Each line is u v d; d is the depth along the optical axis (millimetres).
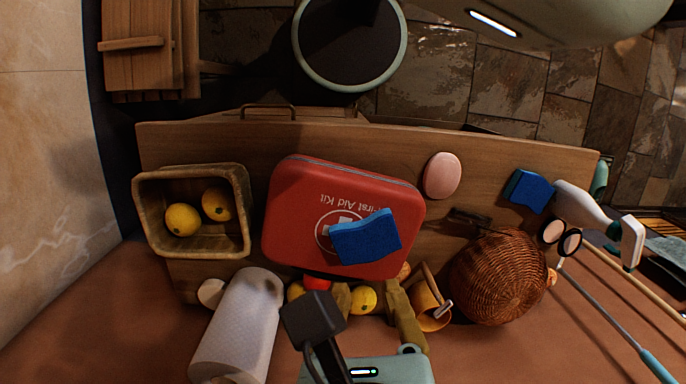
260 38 1003
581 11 77
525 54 1072
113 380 357
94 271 612
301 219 403
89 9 519
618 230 344
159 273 659
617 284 694
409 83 1113
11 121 366
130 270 648
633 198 1433
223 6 936
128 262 678
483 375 451
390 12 825
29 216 429
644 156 1310
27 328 383
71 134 547
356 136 440
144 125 405
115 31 548
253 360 353
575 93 1147
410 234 425
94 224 649
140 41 543
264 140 433
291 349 500
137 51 579
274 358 475
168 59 598
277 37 1007
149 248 759
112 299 536
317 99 1121
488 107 1166
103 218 688
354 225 395
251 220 461
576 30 86
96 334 434
